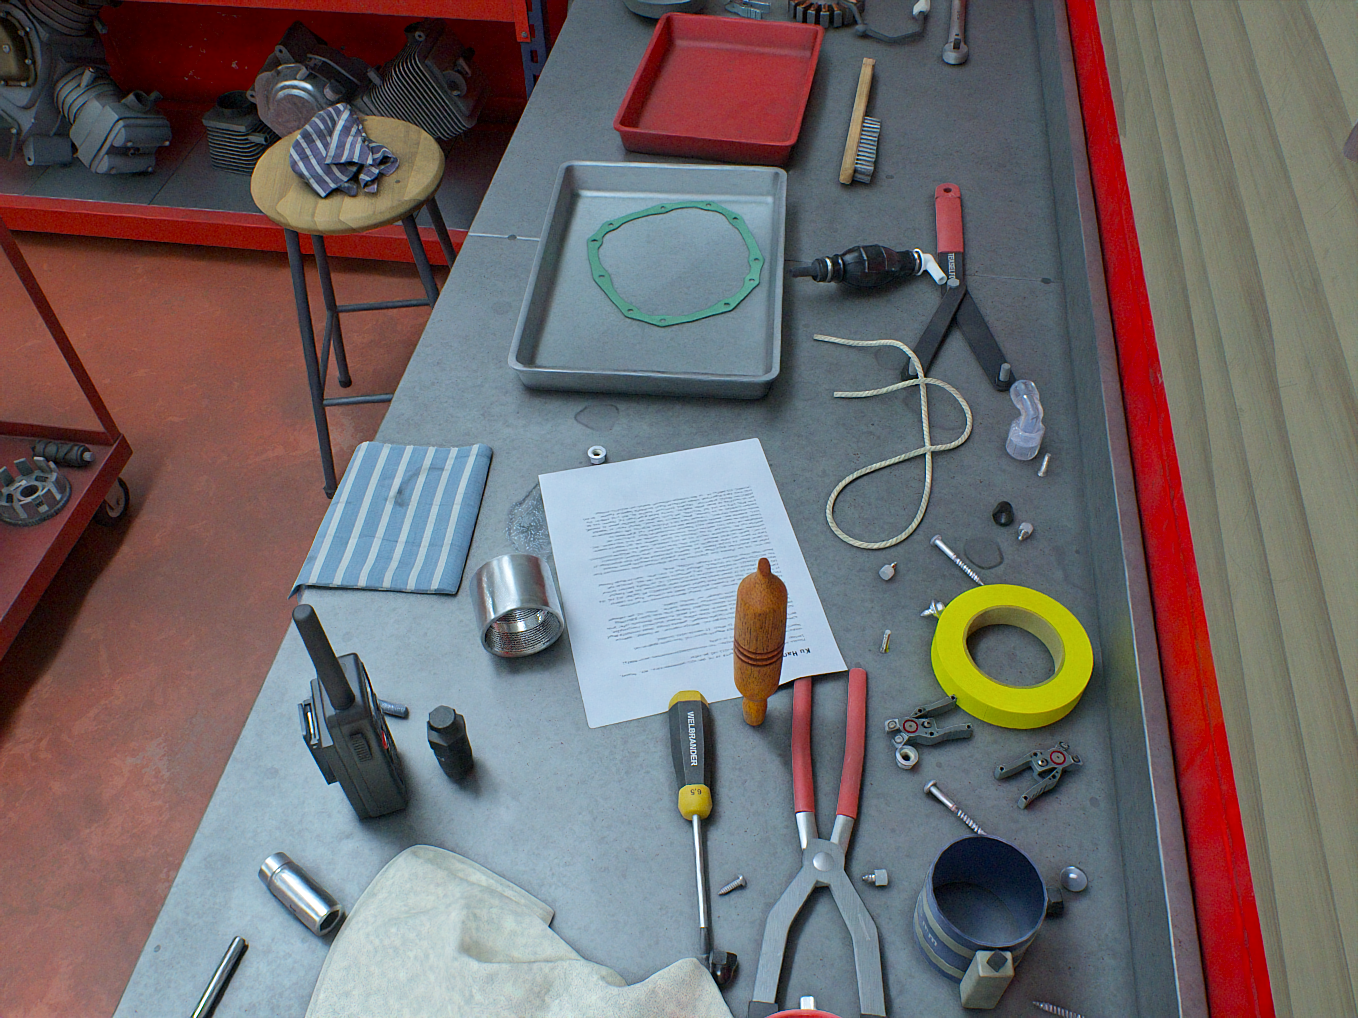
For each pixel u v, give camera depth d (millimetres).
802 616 969
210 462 2287
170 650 1992
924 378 1121
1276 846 582
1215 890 696
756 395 1132
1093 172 1248
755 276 1264
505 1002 729
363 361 2477
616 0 1712
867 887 814
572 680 932
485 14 2108
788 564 1006
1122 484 954
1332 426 570
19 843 1761
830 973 776
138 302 2624
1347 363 561
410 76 2382
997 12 1667
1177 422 816
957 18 1613
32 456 2079
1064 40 1448
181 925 805
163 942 797
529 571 924
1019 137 1448
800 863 827
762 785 868
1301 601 584
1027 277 1263
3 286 2672
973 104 1502
